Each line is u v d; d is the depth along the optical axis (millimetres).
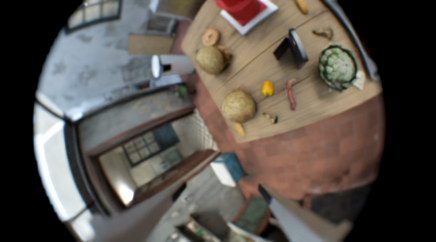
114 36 662
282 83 236
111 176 1573
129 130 1107
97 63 794
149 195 1084
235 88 377
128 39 929
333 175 410
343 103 92
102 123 857
